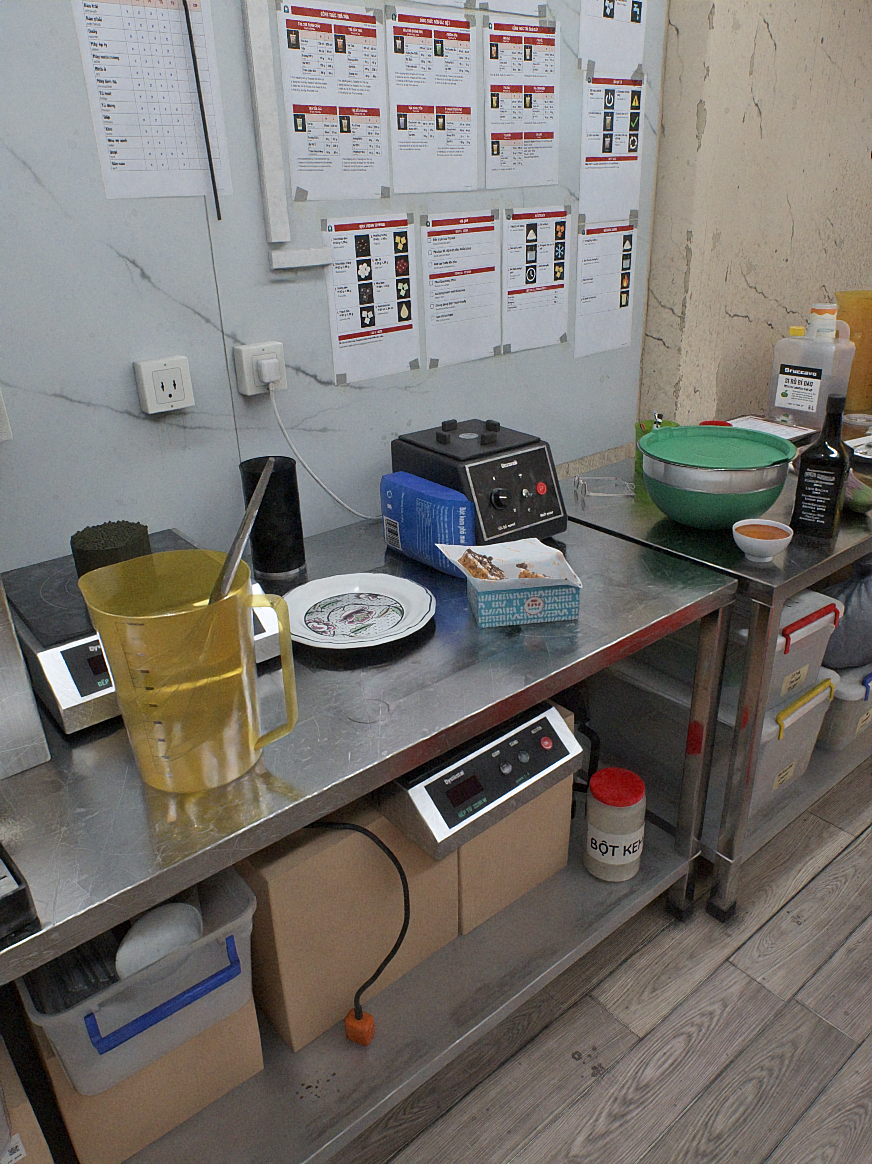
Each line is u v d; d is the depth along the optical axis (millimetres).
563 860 1741
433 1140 1430
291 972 1321
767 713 1783
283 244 1530
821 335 2396
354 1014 1401
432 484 1574
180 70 1330
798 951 1756
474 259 1813
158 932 1174
